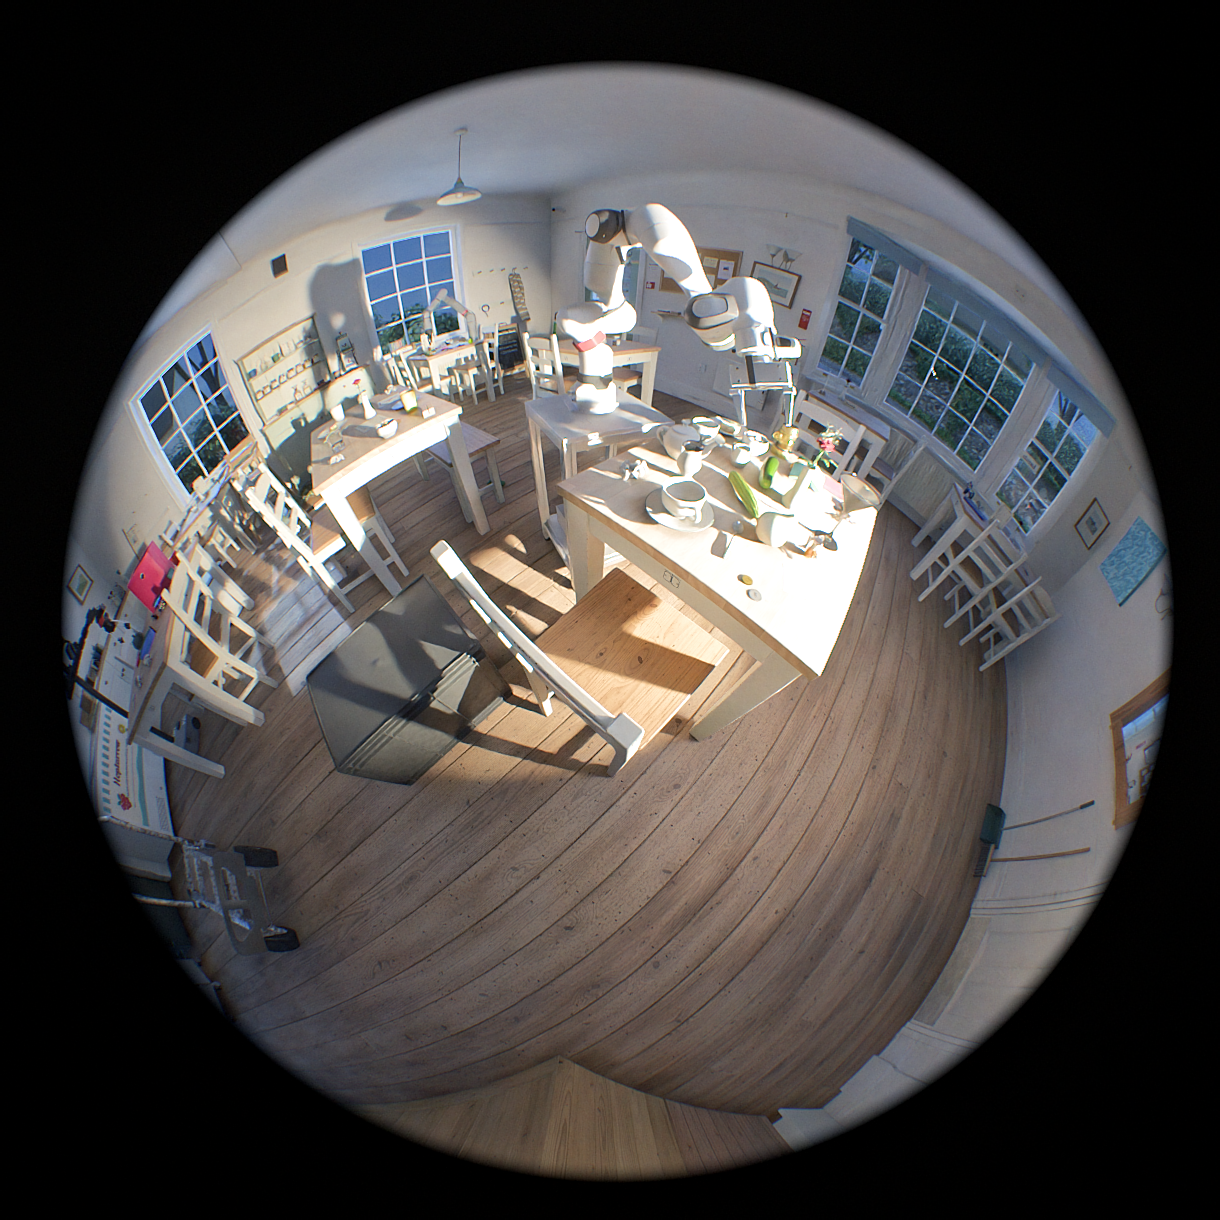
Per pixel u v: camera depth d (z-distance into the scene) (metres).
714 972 0.626
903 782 0.990
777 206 0.736
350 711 0.680
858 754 1.084
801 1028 0.368
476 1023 0.418
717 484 0.741
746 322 0.378
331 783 0.872
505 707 1.154
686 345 2.476
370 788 0.905
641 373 2.181
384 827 0.834
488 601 0.377
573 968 0.639
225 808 0.571
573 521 0.785
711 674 1.277
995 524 0.874
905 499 2.132
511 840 0.894
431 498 1.824
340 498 0.863
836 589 0.582
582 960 0.662
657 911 0.782
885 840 0.852
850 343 1.532
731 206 0.930
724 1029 0.446
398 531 1.650
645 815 0.975
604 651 0.804
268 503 1.021
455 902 0.731
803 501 0.691
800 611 0.542
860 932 0.623
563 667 0.775
